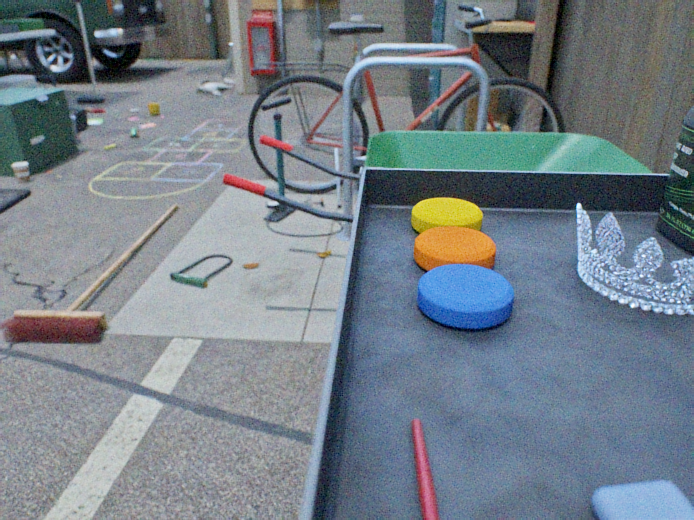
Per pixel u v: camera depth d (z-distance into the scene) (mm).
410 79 6308
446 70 4163
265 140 2148
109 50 8575
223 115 5362
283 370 1714
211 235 2668
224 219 2859
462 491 298
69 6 6776
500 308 436
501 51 3300
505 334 436
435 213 609
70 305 2073
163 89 6847
